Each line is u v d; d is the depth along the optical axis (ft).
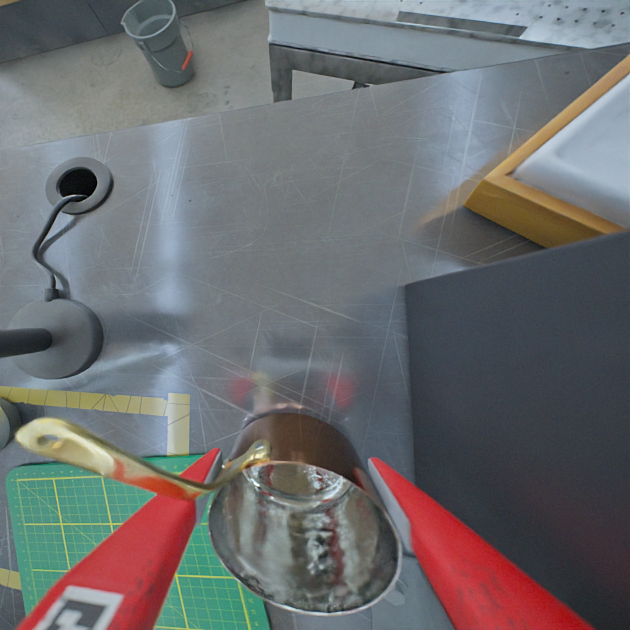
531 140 0.342
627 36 0.987
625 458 0.165
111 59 4.610
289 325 0.508
